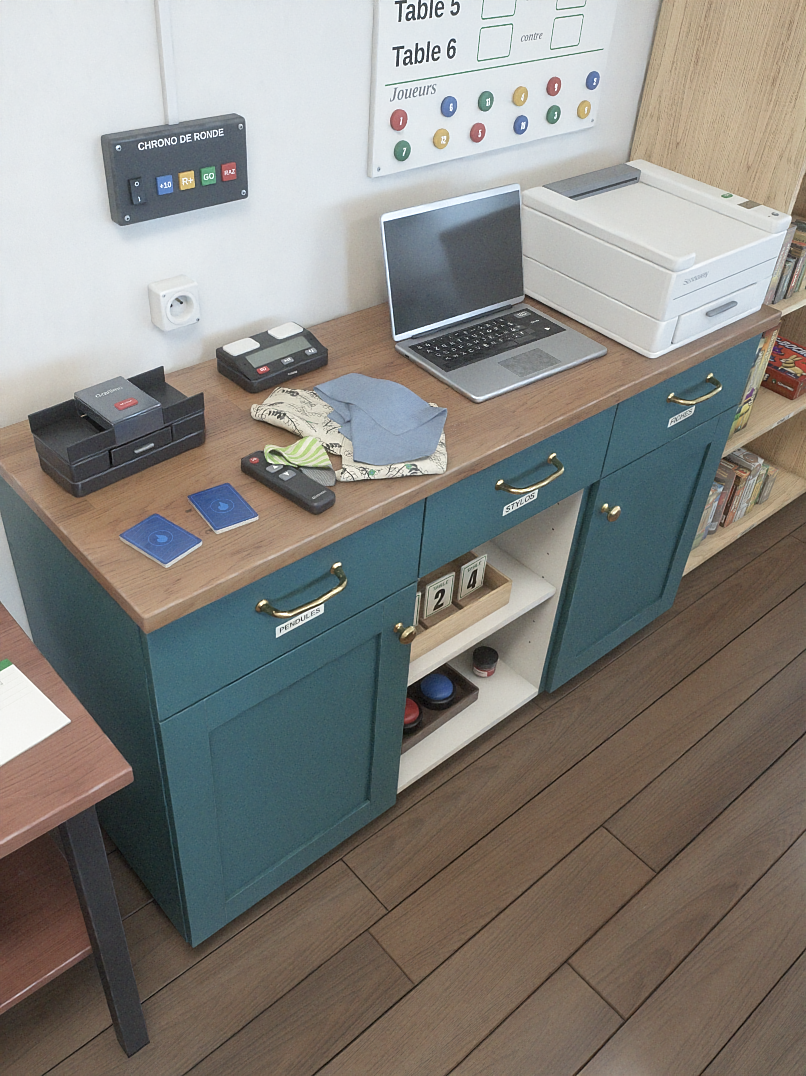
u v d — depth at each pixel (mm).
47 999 1651
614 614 2192
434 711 2070
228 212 1492
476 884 1870
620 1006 1702
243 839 1590
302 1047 1615
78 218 1333
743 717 2249
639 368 1668
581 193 1814
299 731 1535
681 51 1917
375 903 1826
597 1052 1647
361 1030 1642
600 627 2175
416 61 1569
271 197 1531
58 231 1323
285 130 1485
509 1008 1687
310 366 1580
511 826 1977
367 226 1700
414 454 1399
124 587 1156
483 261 1725
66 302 1386
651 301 1647
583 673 2327
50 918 1451
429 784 2046
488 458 1441
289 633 1366
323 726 1577
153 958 1718
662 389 1758
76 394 1311
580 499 1810
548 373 1618
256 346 1551
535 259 1808
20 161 1242
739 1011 1710
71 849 1207
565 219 1719
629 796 2054
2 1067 1564
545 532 1921
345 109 1540
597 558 1950
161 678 1228
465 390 1551
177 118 1343
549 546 1929
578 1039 1654
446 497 1459
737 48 1831
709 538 2648
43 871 1510
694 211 1821
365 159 1620
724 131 1913
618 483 1837
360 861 1893
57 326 1395
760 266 1784
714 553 2621
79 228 1342
